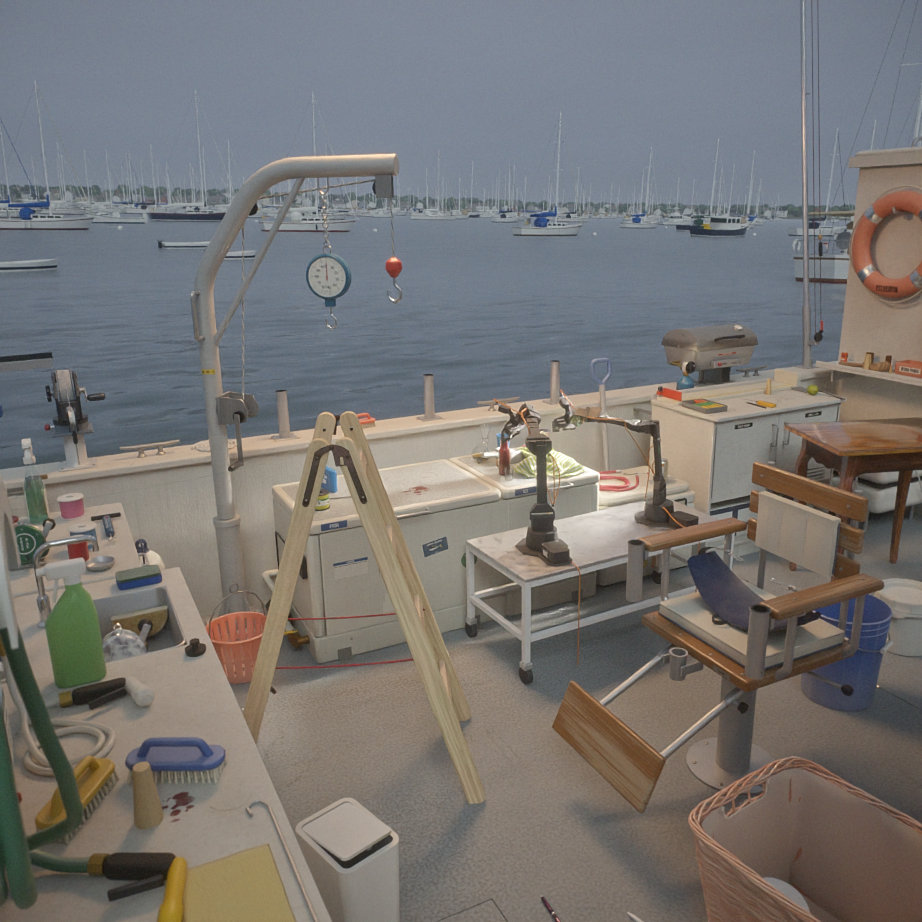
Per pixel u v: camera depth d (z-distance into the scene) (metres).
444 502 3.564
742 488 4.354
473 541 3.566
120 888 1.193
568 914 2.236
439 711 2.574
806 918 1.766
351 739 2.996
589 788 2.720
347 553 3.423
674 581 4.210
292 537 2.404
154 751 1.471
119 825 1.350
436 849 2.472
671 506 3.715
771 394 4.611
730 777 2.742
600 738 2.522
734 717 2.707
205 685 1.748
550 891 2.312
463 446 4.336
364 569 3.475
